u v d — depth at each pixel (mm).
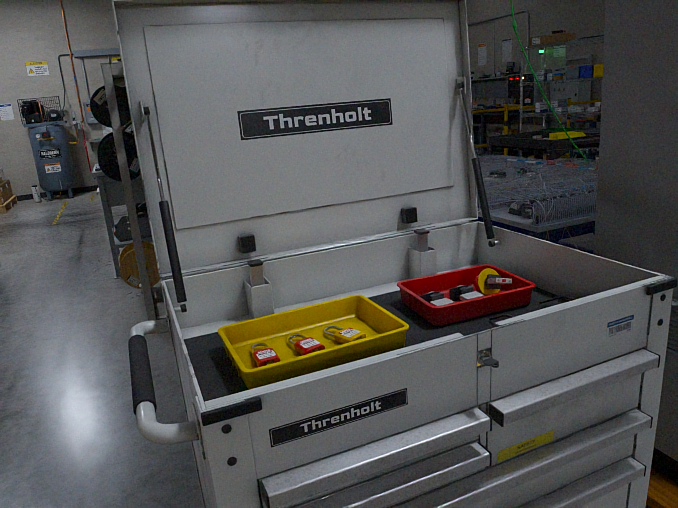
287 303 1171
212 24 1040
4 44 8896
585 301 795
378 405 682
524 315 764
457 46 1259
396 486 694
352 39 1155
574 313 785
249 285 1082
